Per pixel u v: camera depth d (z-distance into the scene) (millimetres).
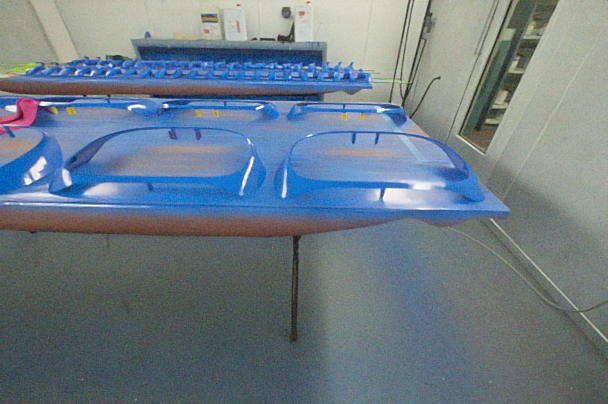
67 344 961
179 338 987
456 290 1190
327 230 498
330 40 2708
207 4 2542
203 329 1017
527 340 1003
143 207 471
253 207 470
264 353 947
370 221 481
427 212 470
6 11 2264
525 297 1165
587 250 1037
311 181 481
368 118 927
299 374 891
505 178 1467
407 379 884
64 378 870
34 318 1043
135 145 686
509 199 1435
